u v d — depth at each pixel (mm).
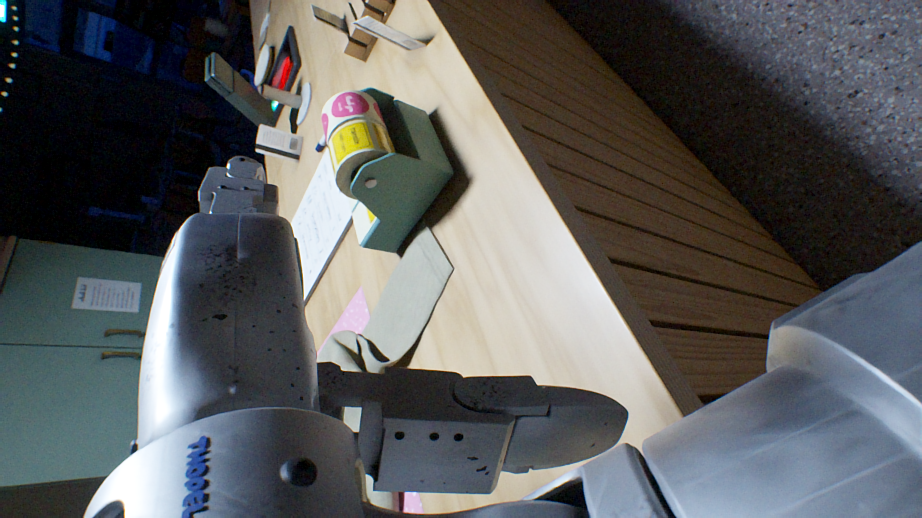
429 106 580
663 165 861
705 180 1017
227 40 3088
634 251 475
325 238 758
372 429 127
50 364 1501
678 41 1339
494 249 445
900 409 54
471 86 515
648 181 713
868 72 980
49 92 7223
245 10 2691
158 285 125
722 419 72
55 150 7925
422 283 525
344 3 886
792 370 73
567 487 94
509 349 409
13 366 1444
